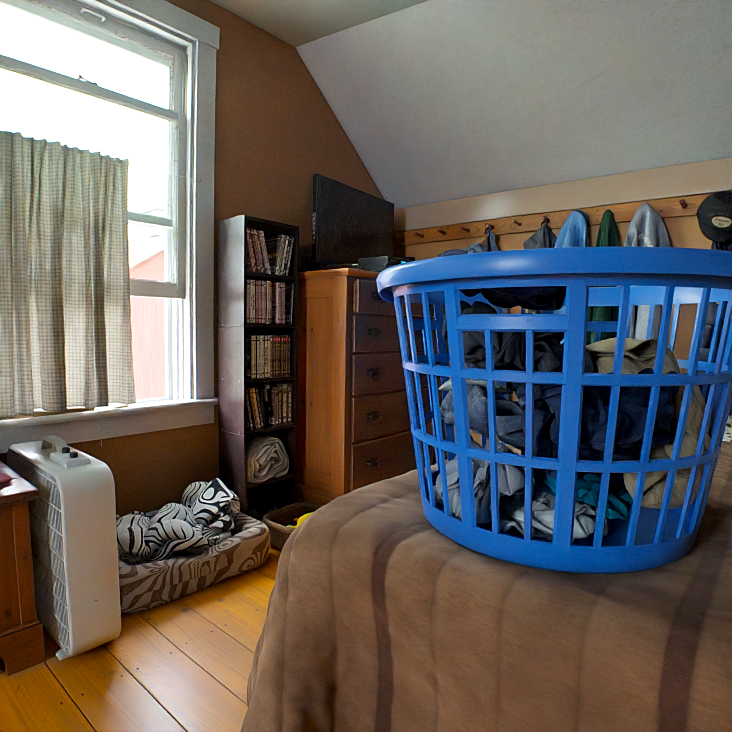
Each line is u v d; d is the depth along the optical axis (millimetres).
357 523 757
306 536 772
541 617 543
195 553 1814
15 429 1681
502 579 599
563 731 529
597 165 2360
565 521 587
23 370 1651
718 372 567
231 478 2231
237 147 2315
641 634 488
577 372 547
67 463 1340
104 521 1349
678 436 566
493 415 602
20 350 1648
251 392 2195
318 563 736
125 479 2010
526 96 2280
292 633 715
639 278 516
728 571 605
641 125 2135
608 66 2034
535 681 543
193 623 1552
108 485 1355
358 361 2297
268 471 2281
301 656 703
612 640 497
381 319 2406
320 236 2465
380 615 682
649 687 471
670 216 2193
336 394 2297
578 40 2019
